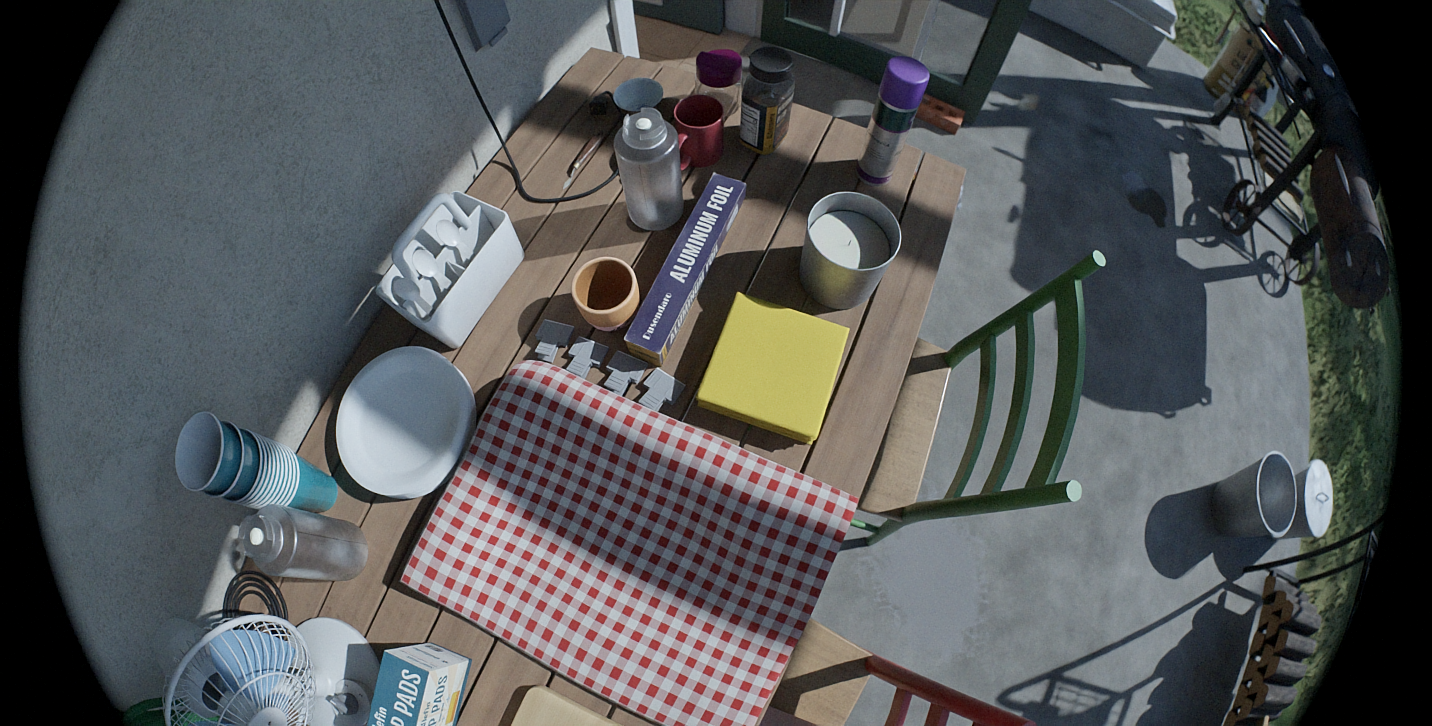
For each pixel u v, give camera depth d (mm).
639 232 880
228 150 481
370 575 682
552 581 675
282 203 600
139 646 453
